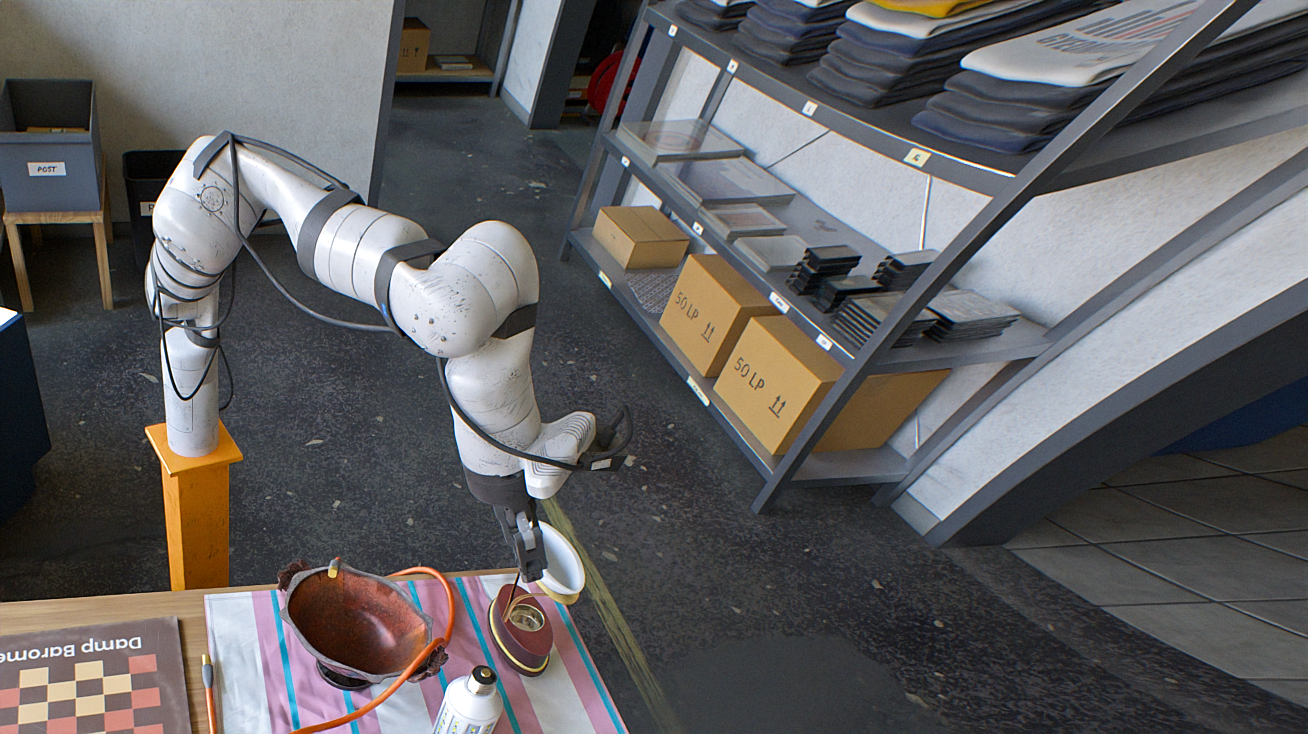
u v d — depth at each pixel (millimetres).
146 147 3142
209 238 745
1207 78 1763
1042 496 2149
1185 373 1904
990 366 2156
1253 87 1810
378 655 914
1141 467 2512
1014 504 2161
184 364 1233
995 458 2146
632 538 2259
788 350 2243
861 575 2195
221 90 3024
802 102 2144
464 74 4693
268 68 2989
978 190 1769
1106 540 2309
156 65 2937
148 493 2311
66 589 2051
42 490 2301
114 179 3216
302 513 2279
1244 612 2145
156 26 2849
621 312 3119
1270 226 1869
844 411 2236
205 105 3056
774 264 2287
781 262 2296
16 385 2035
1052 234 2081
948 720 1887
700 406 2710
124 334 2876
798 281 2195
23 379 2053
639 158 2856
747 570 2192
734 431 2415
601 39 4670
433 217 3635
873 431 2313
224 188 735
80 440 2461
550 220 3663
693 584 2148
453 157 4135
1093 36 1850
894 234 2377
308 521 2257
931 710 1903
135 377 2699
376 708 904
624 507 2347
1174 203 1953
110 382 2674
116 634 957
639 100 3308
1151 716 1929
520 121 4542
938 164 1837
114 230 3362
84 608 988
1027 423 2091
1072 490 2145
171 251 799
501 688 930
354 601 938
